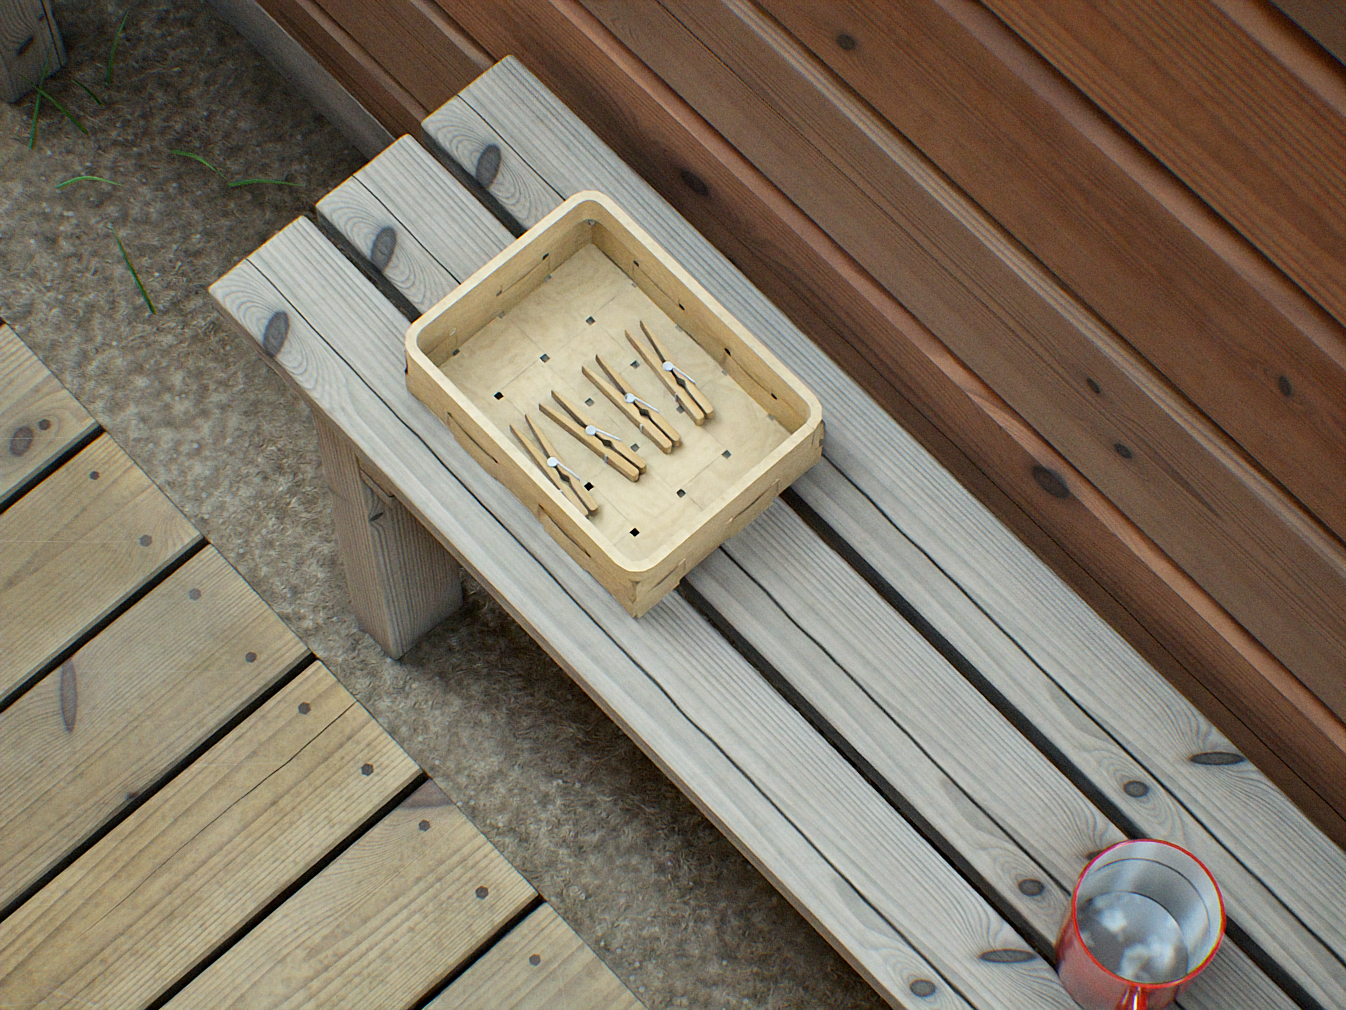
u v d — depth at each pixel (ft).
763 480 5.646
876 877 5.553
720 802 5.605
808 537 5.811
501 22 6.324
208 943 6.901
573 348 5.945
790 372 5.691
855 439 5.892
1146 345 5.006
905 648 5.726
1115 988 5.229
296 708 7.122
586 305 5.984
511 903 6.948
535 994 6.865
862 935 5.511
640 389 5.913
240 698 7.130
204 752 7.153
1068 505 5.691
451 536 5.805
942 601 5.764
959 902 5.537
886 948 5.502
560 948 6.907
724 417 5.892
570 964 6.893
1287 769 5.702
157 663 7.161
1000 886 5.551
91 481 7.339
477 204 6.081
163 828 7.005
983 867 5.563
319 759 7.075
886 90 5.132
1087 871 5.269
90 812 7.017
